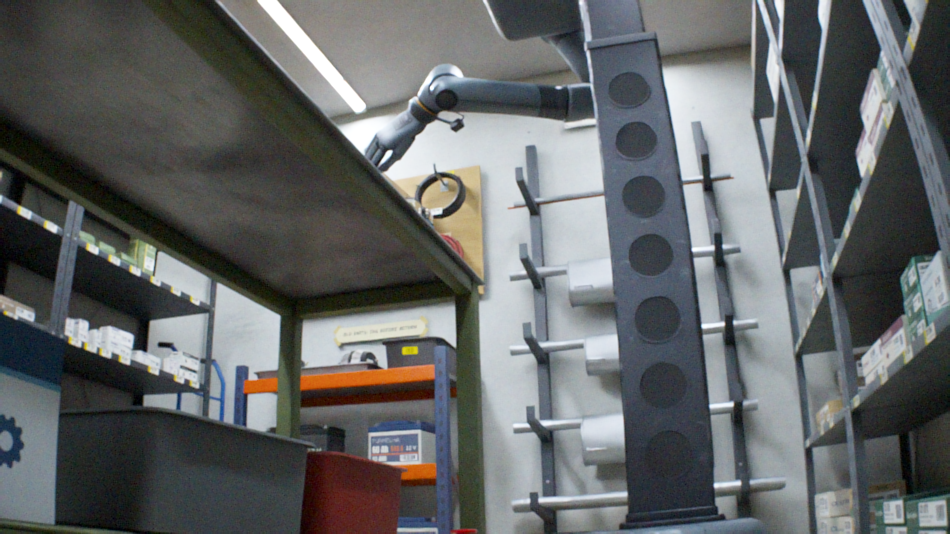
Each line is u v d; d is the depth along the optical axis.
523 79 3.771
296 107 1.095
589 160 3.519
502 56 3.591
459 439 1.769
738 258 3.162
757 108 3.083
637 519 0.868
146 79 1.014
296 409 1.952
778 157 2.755
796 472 2.812
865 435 2.443
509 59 3.617
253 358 3.740
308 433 3.108
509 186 3.601
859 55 1.525
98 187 1.316
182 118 1.128
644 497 0.876
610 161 1.026
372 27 3.328
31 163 1.138
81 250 2.510
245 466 1.063
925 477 2.407
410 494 3.277
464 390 1.804
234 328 3.833
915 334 1.220
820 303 2.137
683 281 0.945
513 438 3.221
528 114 1.419
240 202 1.438
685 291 0.940
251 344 3.770
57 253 2.524
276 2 3.055
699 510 0.849
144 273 2.827
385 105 3.981
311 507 1.322
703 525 0.767
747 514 2.761
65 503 0.930
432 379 2.934
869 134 1.362
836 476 2.752
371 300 1.960
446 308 3.503
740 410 2.751
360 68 3.640
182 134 1.175
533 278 3.243
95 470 0.920
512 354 3.227
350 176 1.265
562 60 3.629
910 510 1.268
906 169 1.291
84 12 0.845
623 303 0.960
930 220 1.530
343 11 3.200
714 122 3.387
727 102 3.398
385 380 2.989
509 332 3.376
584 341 3.102
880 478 2.687
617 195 1.008
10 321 0.683
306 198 1.437
